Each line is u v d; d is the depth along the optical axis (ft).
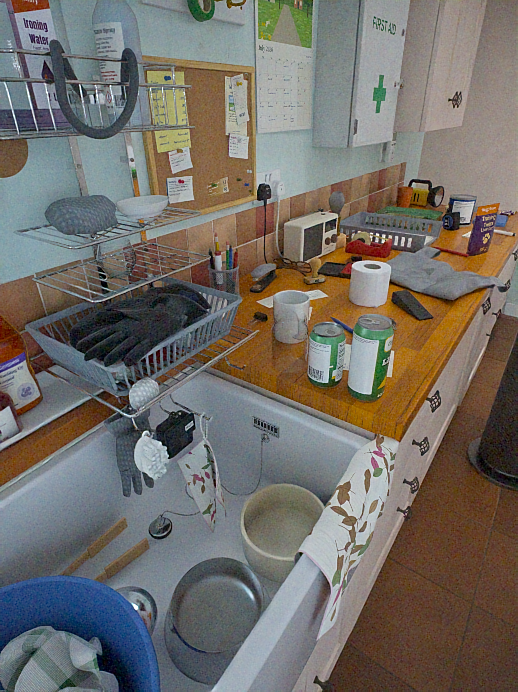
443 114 5.577
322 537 1.777
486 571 4.630
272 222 4.379
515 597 4.381
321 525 1.841
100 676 1.593
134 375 2.123
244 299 3.732
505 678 3.763
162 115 2.888
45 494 2.177
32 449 2.150
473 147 7.299
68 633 1.839
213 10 2.802
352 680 3.769
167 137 2.973
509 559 4.748
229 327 2.739
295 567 1.695
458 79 5.684
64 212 2.090
